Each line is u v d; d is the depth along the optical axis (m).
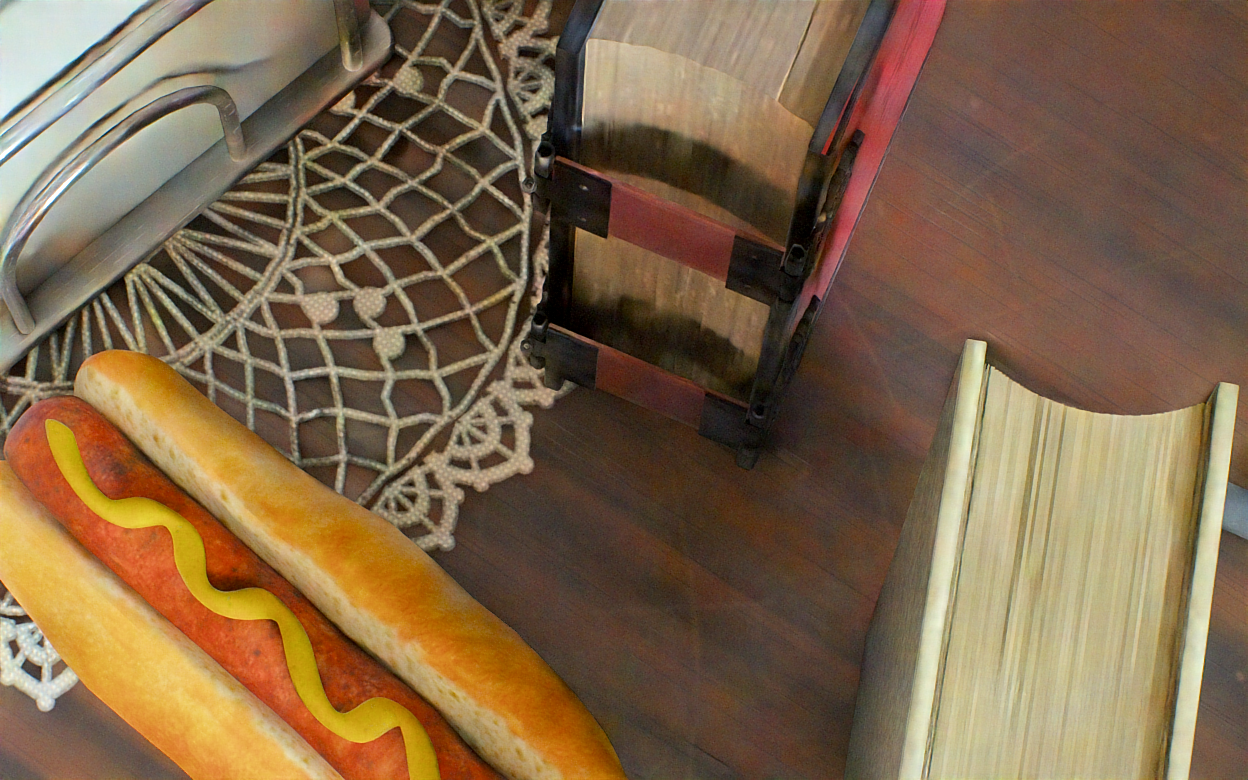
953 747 0.538
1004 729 0.538
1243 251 0.770
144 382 0.708
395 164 0.773
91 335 0.760
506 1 0.783
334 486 0.751
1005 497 0.549
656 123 0.611
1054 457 0.551
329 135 0.775
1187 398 0.759
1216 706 0.739
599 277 0.696
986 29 0.784
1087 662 0.542
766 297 0.627
